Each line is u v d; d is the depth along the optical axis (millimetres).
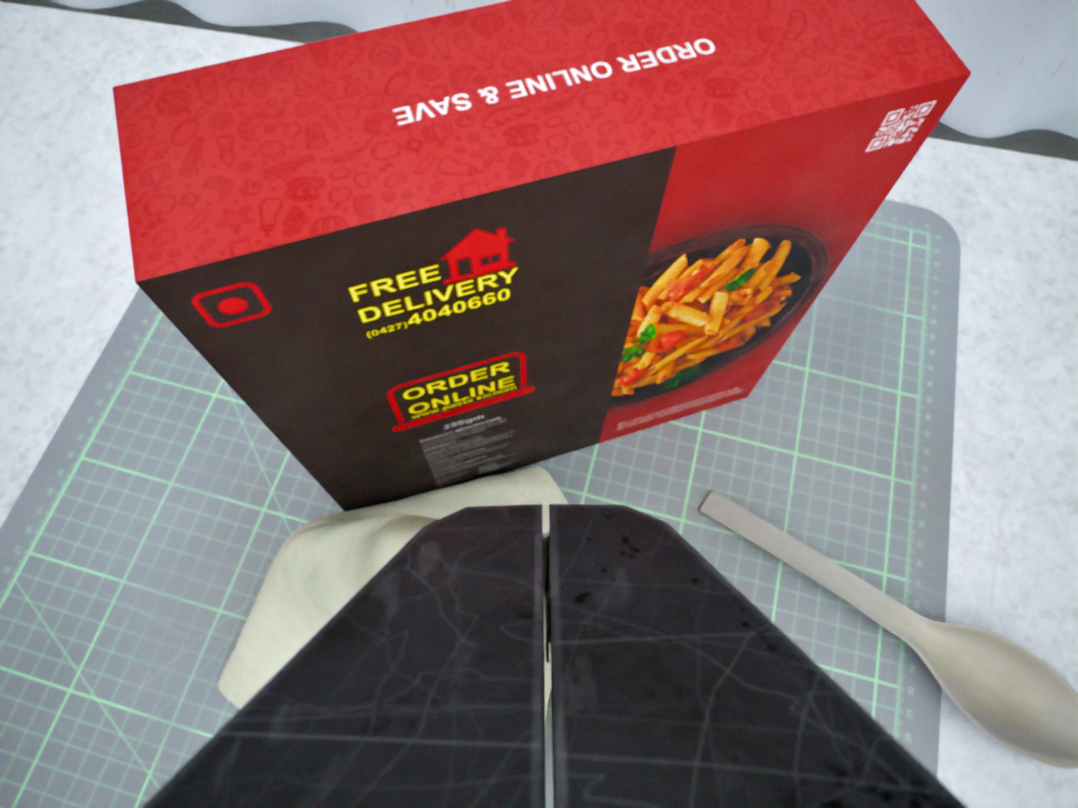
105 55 476
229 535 347
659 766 55
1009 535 357
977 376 392
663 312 255
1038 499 364
